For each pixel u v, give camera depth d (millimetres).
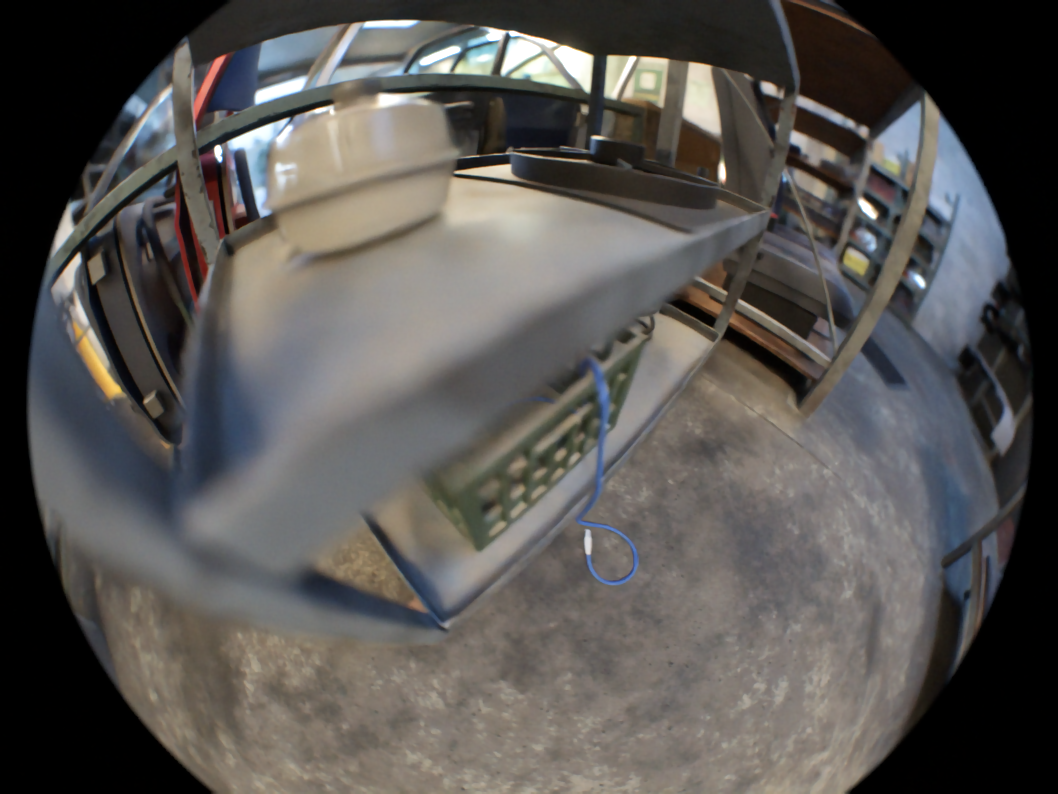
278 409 109
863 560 462
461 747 299
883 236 1590
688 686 368
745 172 640
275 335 144
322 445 70
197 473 60
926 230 1024
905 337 1562
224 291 197
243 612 65
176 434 518
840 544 510
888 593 366
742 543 555
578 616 478
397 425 88
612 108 904
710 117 2583
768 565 512
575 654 430
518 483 455
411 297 165
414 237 233
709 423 779
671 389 609
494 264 193
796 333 815
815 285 672
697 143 1538
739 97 481
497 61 662
